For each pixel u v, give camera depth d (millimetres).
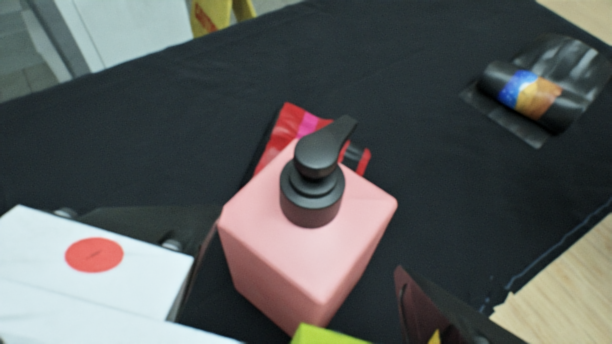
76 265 83
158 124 414
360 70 479
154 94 438
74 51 751
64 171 375
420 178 391
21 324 68
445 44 516
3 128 400
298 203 188
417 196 379
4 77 1601
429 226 361
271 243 207
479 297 320
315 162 172
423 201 376
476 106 450
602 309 326
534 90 417
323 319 239
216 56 480
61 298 75
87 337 70
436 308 131
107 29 759
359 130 423
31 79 1603
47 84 1592
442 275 335
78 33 735
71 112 417
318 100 446
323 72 473
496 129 434
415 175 393
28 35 1556
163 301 83
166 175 378
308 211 189
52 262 82
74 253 86
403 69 483
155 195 365
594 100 467
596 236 365
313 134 181
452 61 497
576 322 319
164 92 441
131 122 414
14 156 382
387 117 436
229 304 312
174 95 439
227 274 326
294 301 220
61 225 92
